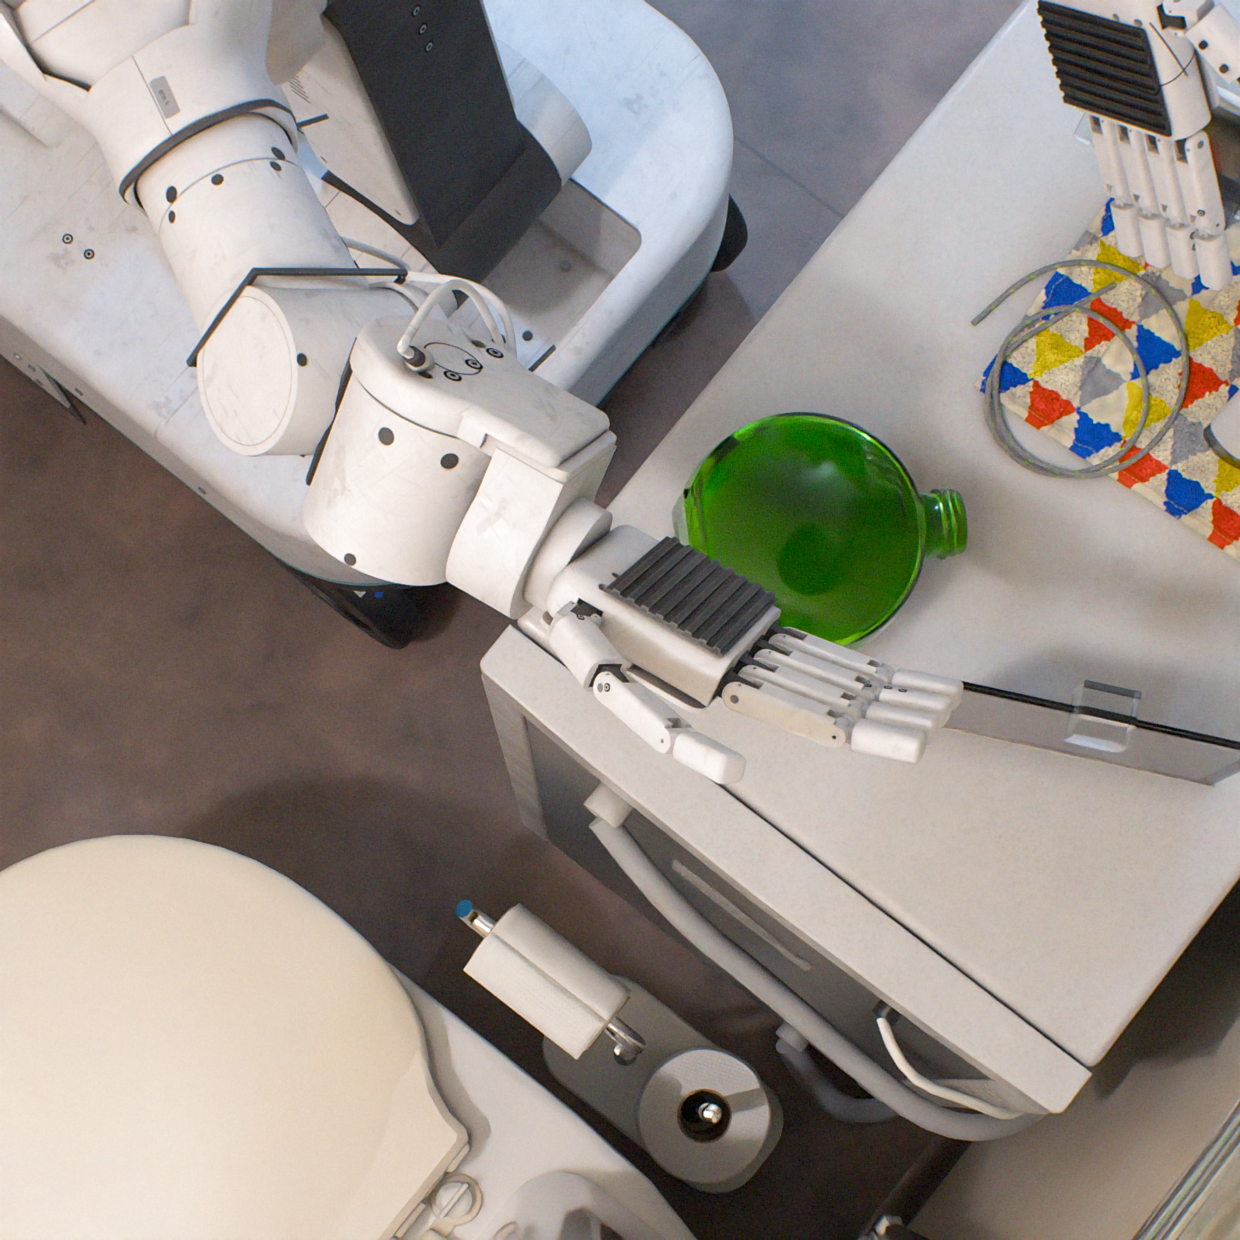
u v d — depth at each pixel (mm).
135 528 2214
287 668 2196
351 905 2167
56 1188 1694
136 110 1120
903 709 1017
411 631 2091
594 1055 2139
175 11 1136
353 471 1042
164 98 1115
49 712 2192
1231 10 1380
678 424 1350
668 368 2234
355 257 1664
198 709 2192
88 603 2205
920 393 1350
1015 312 1356
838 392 1350
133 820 2178
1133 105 1120
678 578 1045
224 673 2196
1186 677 1327
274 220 1100
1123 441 1342
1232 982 1582
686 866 1515
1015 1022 1303
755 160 2261
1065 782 1320
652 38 1880
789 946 1509
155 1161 1696
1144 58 1085
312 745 2187
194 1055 1706
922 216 1364
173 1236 1688
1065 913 1310
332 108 1521
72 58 1149
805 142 2263
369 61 1436
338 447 1048
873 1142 2138
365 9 1393
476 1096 1748
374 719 2190
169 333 1848
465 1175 1735
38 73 1149
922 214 1364
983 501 1341
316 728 2189
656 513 1341
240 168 1107
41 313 1851
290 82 1535
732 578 1068
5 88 1851
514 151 1675
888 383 1350
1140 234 1211
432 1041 1753
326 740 2187
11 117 1865
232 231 1095
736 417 1348
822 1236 2127
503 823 2177
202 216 1103
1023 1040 1301
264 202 1102
